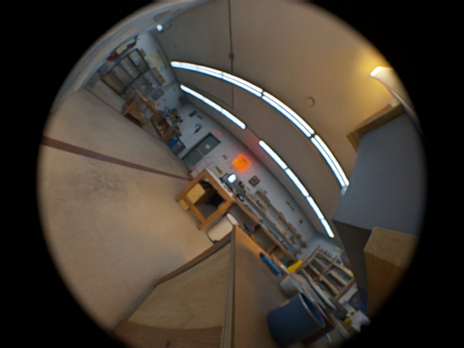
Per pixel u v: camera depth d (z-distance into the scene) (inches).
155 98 103.83
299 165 74.48
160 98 113.19
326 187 58.53
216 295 4.57
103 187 16.22
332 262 54.32
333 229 75.09
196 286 6.87
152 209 34.96
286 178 111.78
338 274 38.91
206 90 87.53
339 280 35.83
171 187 65.47
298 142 57.78
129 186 29.12
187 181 107.35
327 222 81.39
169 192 58.45
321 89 20.12
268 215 134.12
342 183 39.07
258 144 102.91
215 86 71.34
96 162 15.58
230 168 142.37
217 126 152.74
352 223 2.63
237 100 71.23
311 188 78.62
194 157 158.60
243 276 5.70
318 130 37.45
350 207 3.31
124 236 15.77
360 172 3.63
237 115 92.79
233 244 10.39
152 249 21.61
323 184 60.17
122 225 17.27
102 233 9.86
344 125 22.43
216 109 108.51
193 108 161.25
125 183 27.58
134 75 47.39
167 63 65.48
